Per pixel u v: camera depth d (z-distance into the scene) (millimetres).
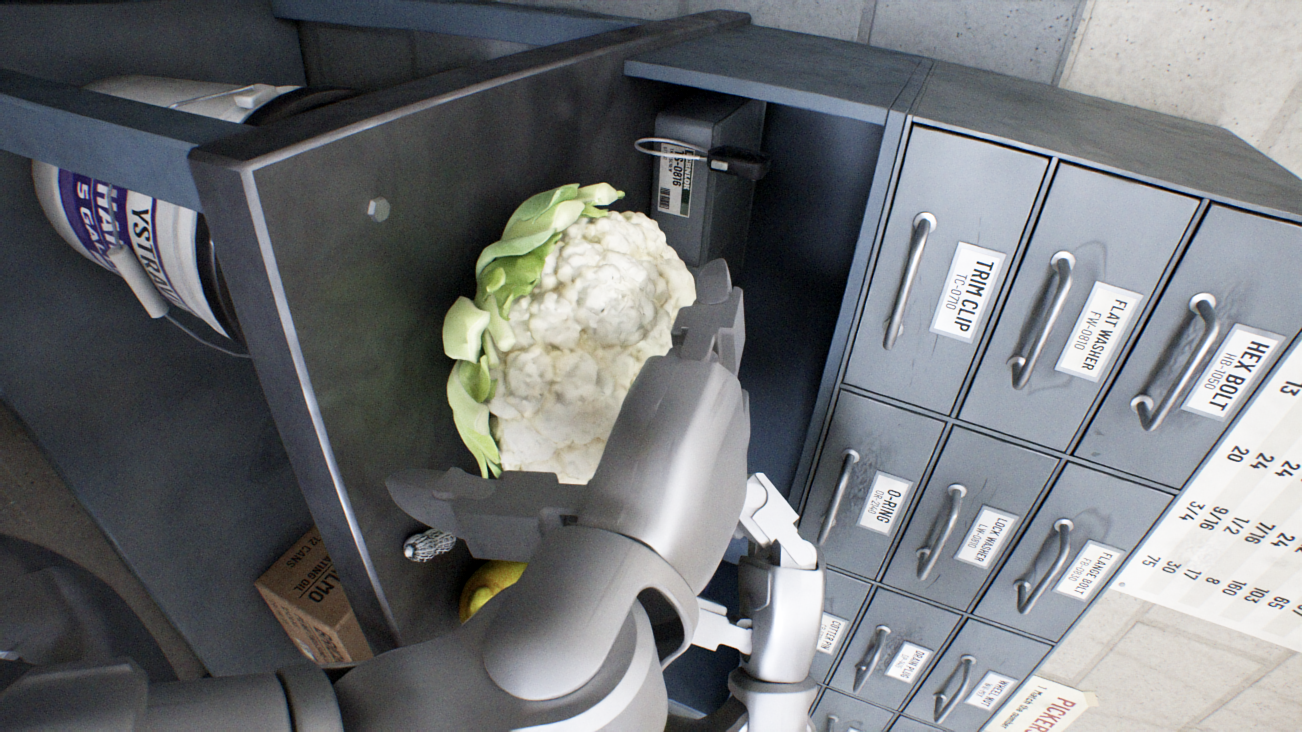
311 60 941
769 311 837
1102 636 931
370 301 296
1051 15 562
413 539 373
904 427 514
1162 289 385
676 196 557
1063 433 460
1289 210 333
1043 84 580
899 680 689
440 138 305
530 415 317
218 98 595
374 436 327
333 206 257
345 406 300
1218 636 845
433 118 296
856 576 628
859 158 689
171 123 309
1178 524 777
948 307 446
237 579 1086
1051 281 408
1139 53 548
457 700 158
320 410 285
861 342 490
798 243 772
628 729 164
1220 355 383
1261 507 719
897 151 409
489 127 337
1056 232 390
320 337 273
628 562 188
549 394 308
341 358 289
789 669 371
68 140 325
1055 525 502
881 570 611
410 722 149
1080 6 550
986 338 450
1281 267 344
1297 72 508
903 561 591
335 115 265
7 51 599
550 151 400
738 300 283
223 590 1060
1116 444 447
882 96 425
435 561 418
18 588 459
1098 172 363
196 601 1010
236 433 1008
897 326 431
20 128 339
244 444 1030
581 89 409
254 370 1010
